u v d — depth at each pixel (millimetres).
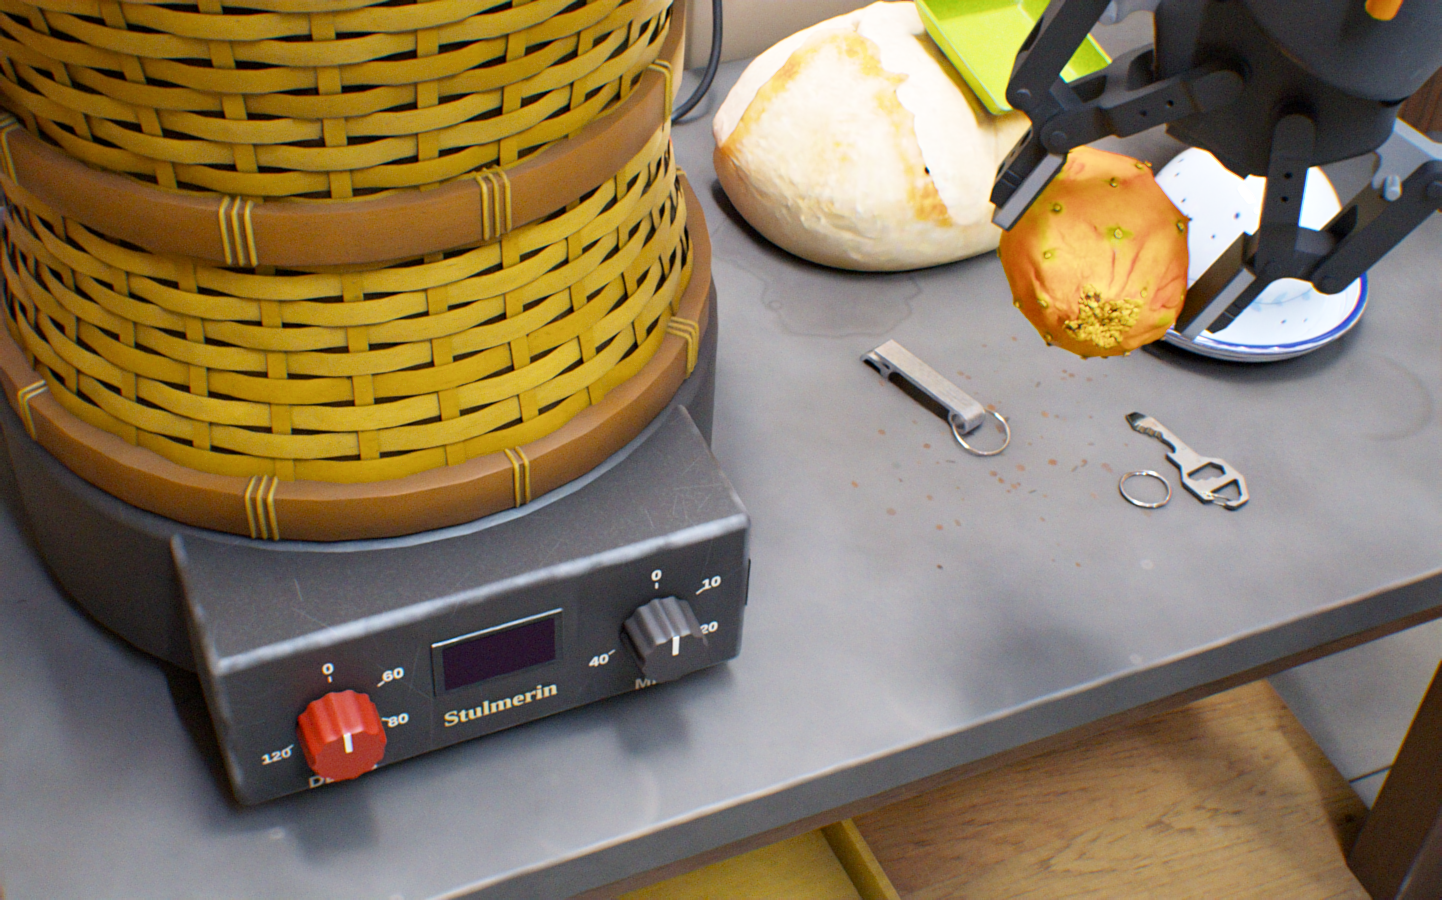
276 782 730
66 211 659
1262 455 925
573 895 765
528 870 741
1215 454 924
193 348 682
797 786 777
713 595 762
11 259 790
